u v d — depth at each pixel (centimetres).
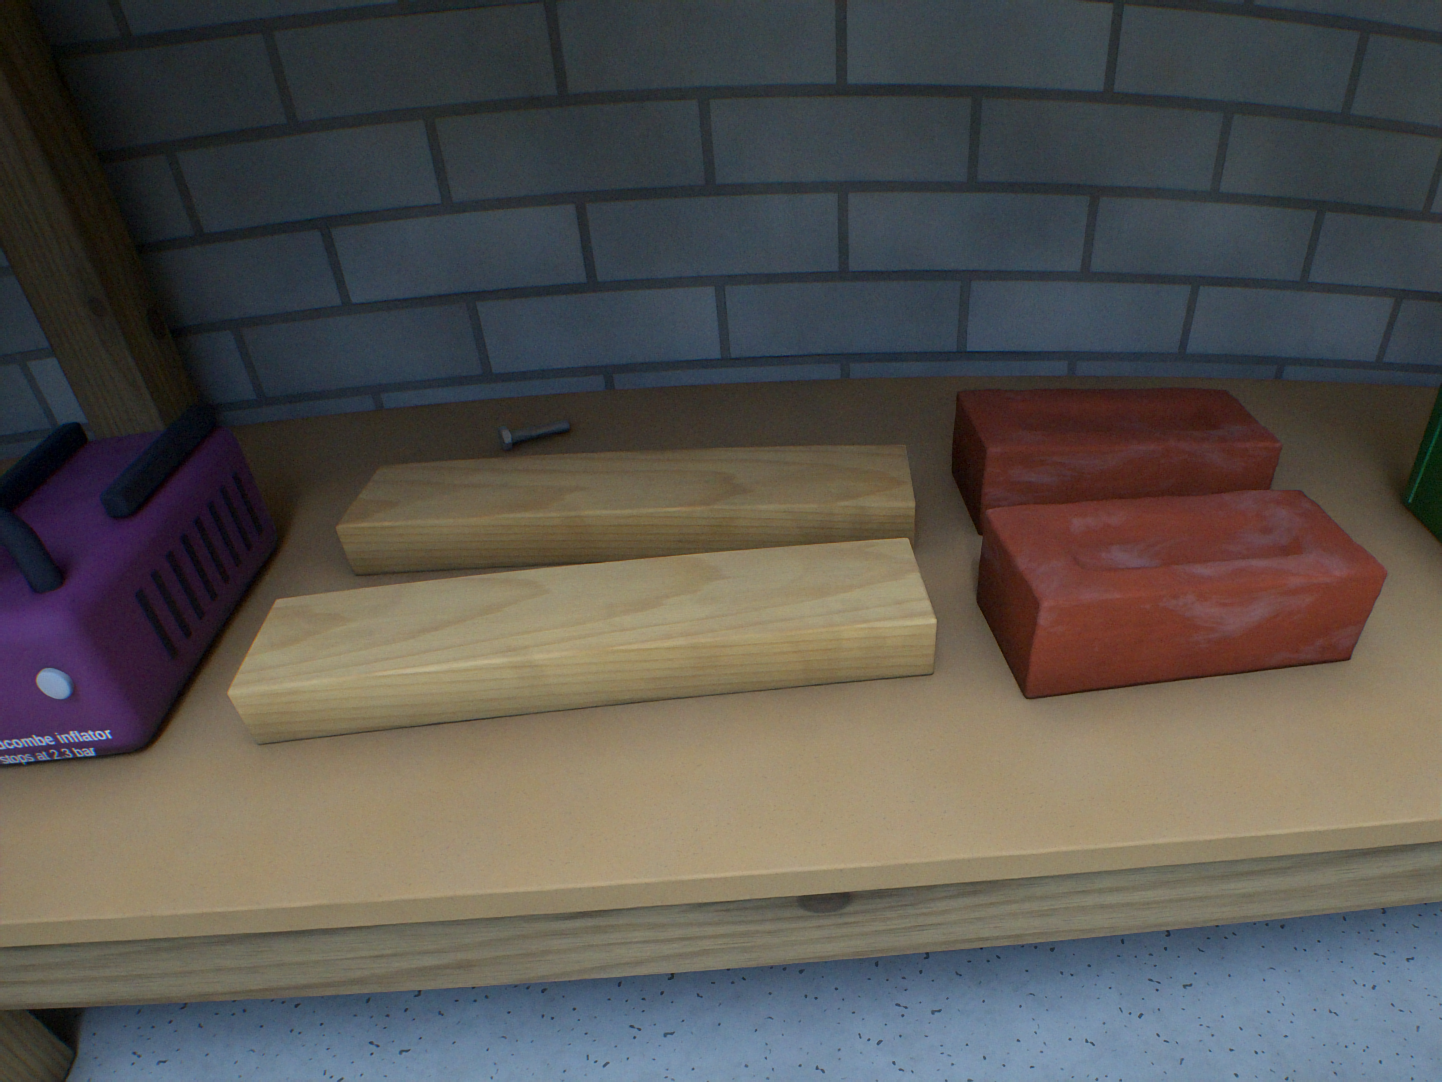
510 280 75.4
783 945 48.1
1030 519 52.1
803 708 50.1
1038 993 63.4
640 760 47.0
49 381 73.7
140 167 63.4
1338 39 67.5
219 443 53.6
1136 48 67.5
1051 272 80.6
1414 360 89.6
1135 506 53.5
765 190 73.0
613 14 62.1
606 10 61.8
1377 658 54.7
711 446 72.1
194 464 51.1
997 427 60.7
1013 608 50.5
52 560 40.5
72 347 63.7
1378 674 53.6
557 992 62.5
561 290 76.7
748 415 76.3
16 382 73.1
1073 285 81.6
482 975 47.1
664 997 62.5
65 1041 57.7
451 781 45.7
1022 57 67.5
